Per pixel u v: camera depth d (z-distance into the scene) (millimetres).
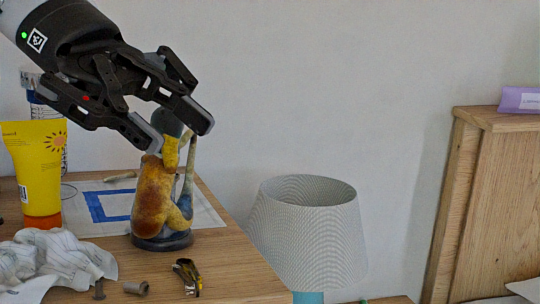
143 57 655
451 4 1265
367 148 1329
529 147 1371
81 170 1180
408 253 1455
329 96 1264
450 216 1392
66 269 833
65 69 604
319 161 1309
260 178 1286
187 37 1147
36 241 854
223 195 1277
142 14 1112
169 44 1143
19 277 807
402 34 1259
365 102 1290
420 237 1448
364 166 1342
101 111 578
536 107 1305
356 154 1327
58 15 618
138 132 584
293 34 1199
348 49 1240
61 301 794
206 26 1149
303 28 1200
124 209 1039
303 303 1199
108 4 1091
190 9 1131
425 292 1482
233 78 1197
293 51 1211
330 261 1116
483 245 1432
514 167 1379
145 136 583
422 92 1318
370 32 1239
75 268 846
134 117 589
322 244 1108
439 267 1435
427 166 1385
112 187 1116
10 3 628
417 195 1405
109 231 967
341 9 1207
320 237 1106
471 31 1299
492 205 1399
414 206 1413
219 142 1235
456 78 1328
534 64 1368
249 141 1251
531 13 1322
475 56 1322
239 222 1308
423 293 1490
